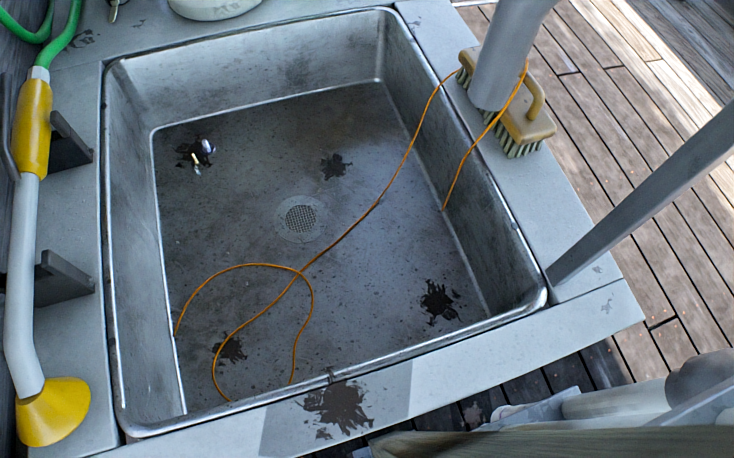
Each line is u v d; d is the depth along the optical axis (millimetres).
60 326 353
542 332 382
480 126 489
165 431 325
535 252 419
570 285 405
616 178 1599
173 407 434
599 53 1954
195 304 518
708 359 331
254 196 593
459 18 583
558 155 1628
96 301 367
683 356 1283
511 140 458
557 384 1226
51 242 389
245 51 572
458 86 517
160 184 593
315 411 340
